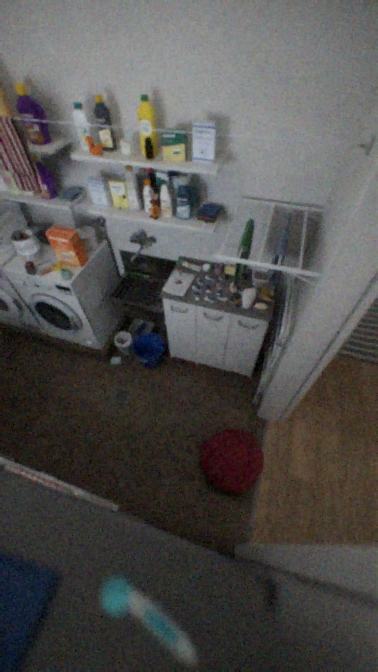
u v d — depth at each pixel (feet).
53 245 6.359
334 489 6.502
